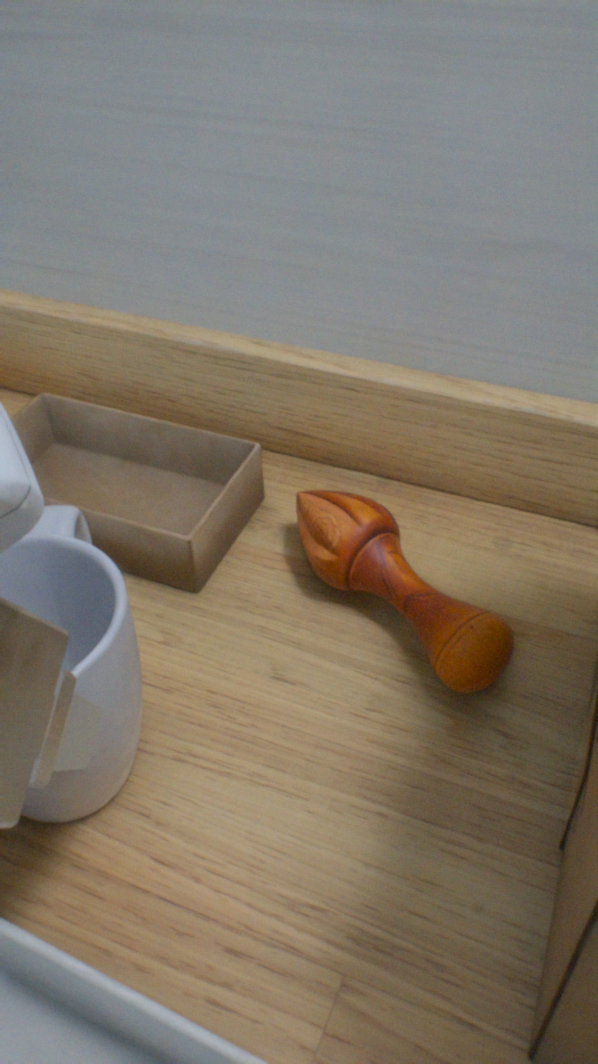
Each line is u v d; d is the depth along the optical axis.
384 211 0.434
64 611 0.367
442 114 0.393
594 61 0.357
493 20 0.361
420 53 0.381
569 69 0.362
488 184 0.406
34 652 0.213
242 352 0.501
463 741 0.386
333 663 0.420
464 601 0.447
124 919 0.333
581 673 0.411
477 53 0.372
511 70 0.371
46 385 0.585
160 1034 0.277
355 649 0.426
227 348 0.504
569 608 0.441
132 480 0.522
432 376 0.474
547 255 0.416
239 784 0.374
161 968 0.319
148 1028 0.279
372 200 0.433
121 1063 0.293
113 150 0.473
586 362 0.444
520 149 0.390
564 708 0.397
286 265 0.477
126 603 0.317
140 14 0.418
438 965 0.317
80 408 0.522
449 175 0.410
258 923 0.330
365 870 0.344
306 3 0.386
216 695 0.408
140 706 0.349
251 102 0.425
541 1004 0.282
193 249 0.494
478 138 0.394
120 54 0.435
